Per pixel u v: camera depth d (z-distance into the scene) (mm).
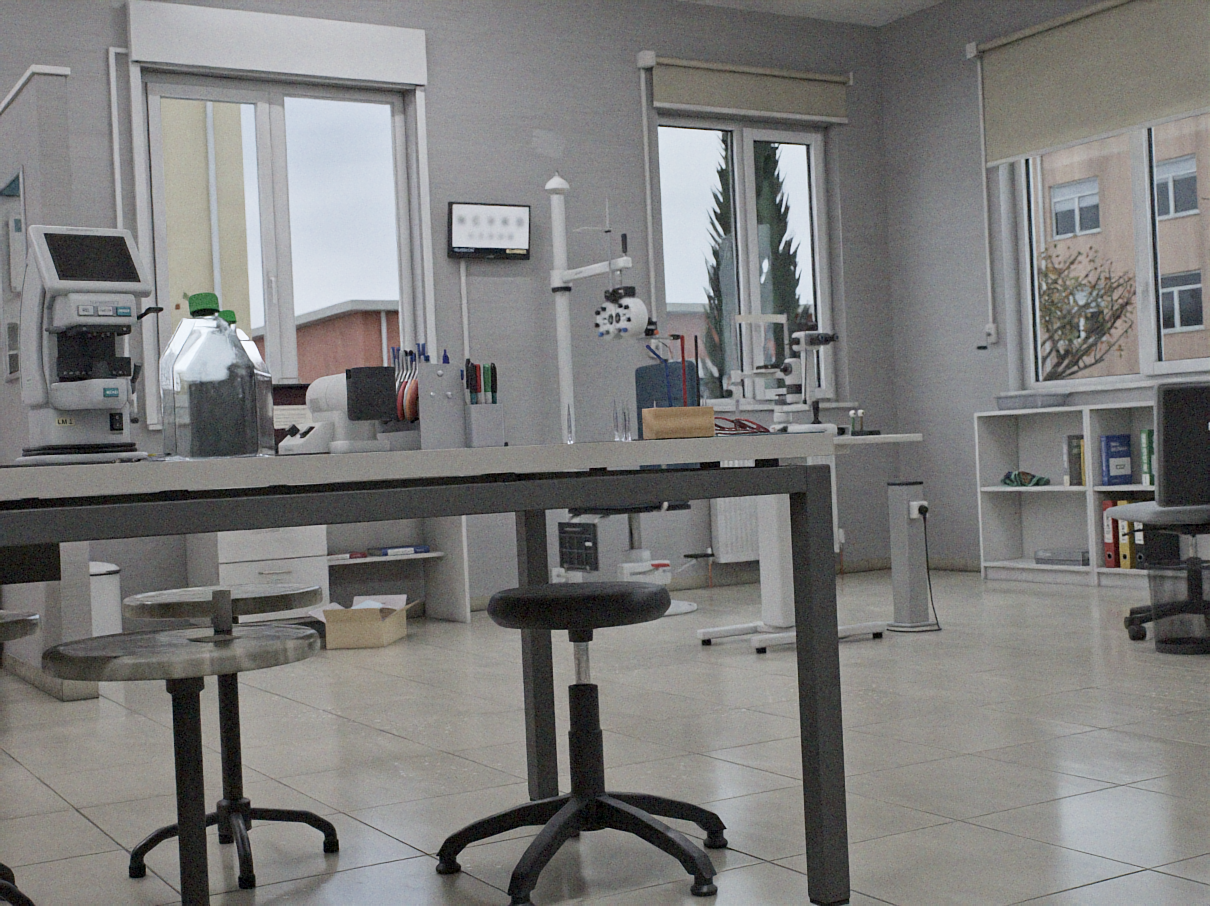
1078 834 2880
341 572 7290
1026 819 3010
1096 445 7410
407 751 4020
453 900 2642
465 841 2810
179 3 6964
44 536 1860
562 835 2665
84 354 2374
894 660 5258
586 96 8021
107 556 6751
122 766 3999
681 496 2321
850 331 8867
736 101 8447
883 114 9023
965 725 4014
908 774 3462
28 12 6635
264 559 6591
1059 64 7813
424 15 7569
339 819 3286
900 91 8890
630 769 3659
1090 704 4235
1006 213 8271
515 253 7724
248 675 5648
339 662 5899
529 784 3305
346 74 7279
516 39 7822
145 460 2105
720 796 3332
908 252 8888
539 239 7863
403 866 2880
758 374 6053
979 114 8360
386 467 2080
